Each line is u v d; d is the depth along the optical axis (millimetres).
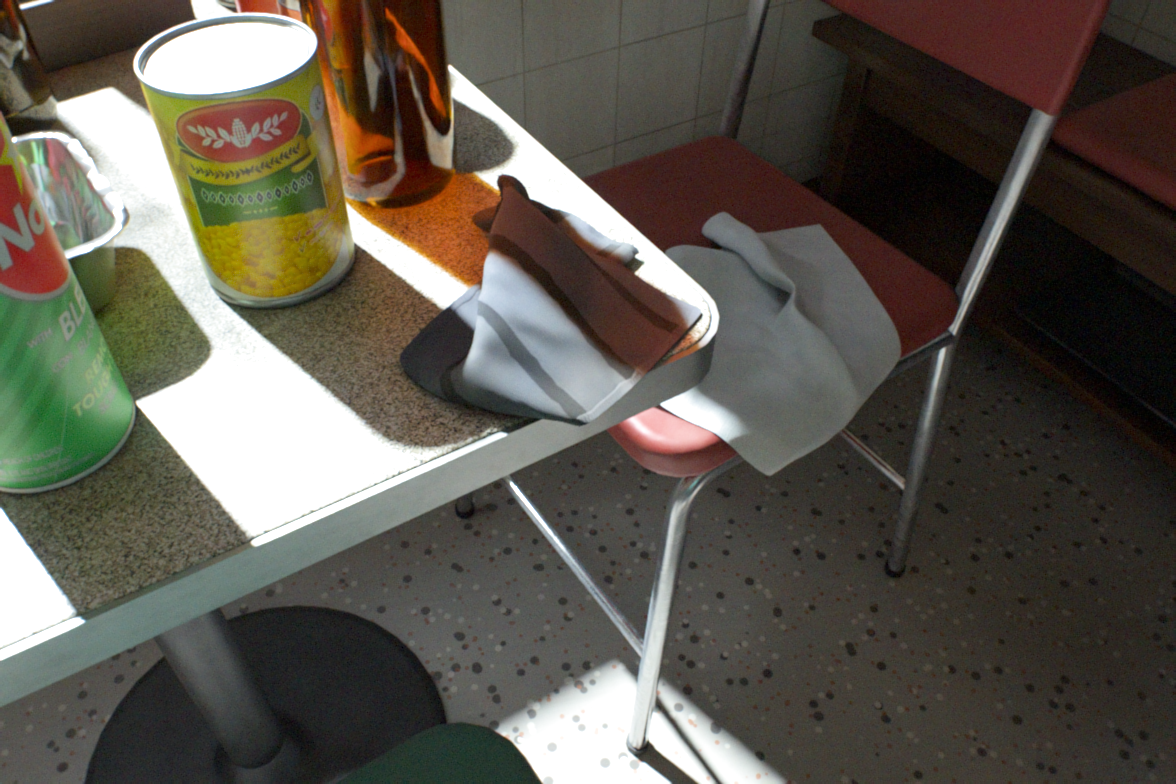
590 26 1222
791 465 1341
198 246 418
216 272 421
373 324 425
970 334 1550
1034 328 1350
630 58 1292
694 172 999
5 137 287
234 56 380
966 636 1148
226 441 374
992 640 1144
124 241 468
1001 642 1142
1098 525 1272
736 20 1354
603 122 1339
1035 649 1135
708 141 1045
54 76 594
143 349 411
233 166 375
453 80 593
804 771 1026
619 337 414
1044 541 1252
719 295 836
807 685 1100
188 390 394
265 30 397
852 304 844
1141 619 1166
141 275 448
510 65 1193
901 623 1160
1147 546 1247
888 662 1122
